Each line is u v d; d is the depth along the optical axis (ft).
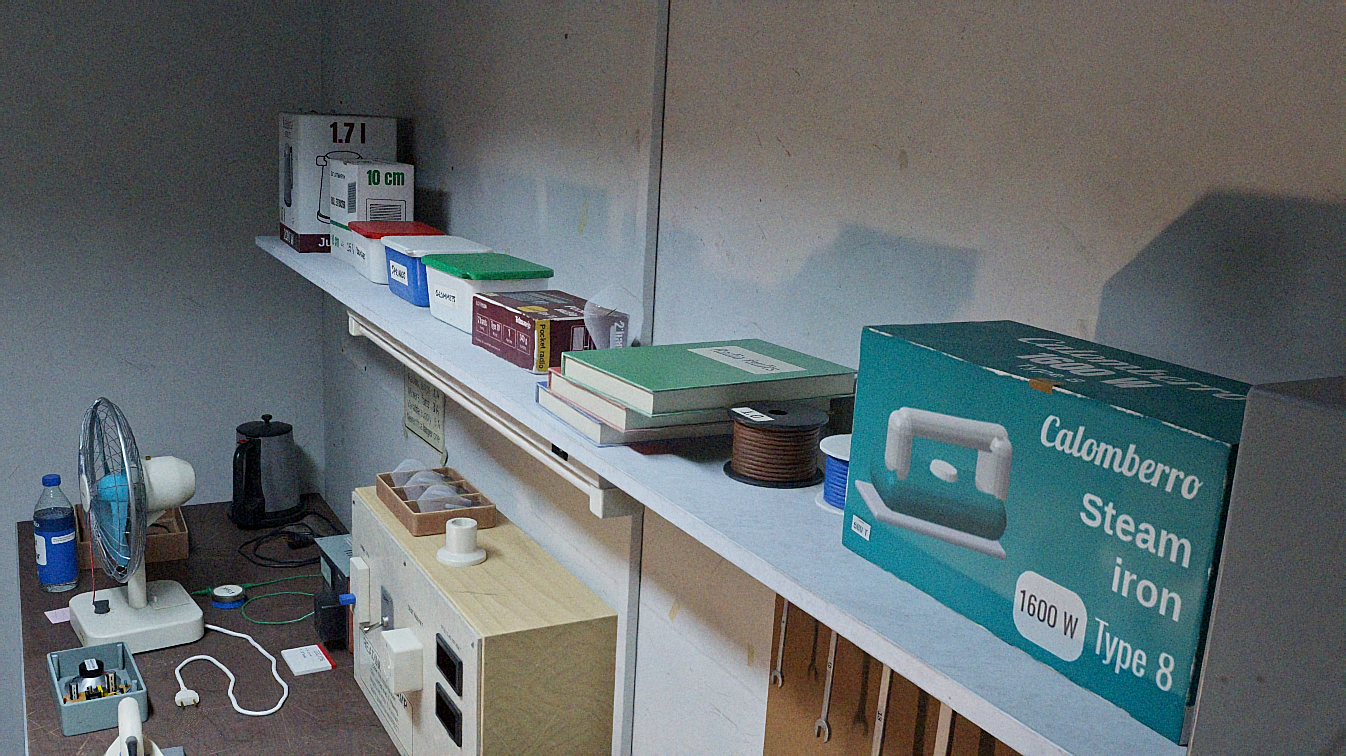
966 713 2.032
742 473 3.109
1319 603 0.654
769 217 3.894
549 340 4.140
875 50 3.374
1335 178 2.214
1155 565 1.891
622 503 3.523
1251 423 0.686
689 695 4.561
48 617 7.142
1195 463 1.815
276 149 9.041
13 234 8.312
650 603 4.799
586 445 3.345
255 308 9.225
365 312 5.285
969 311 3.110
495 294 4.546
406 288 5.405
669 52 4.399
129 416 8.953
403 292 5.457
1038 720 1.929
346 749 5.928
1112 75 2.657
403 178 6.382
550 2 5.301
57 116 8.282
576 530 5.392
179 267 8.894
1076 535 2.039
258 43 8.812
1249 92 2.361
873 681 3.481
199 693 6.376
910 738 3.347
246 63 8.803
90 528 6.622
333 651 6.962
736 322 4.108
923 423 2.394
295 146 6.792
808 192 3.698
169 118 8.635
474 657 4.795
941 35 3.134
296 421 9.568
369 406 8.398
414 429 7.452
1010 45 2.922
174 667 6.642
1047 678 2.079
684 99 4.324
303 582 7.909
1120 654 1.964
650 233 4.539
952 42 3.100
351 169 6.348
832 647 3.481
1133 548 1.929
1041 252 2.879
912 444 2.429
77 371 8.710
